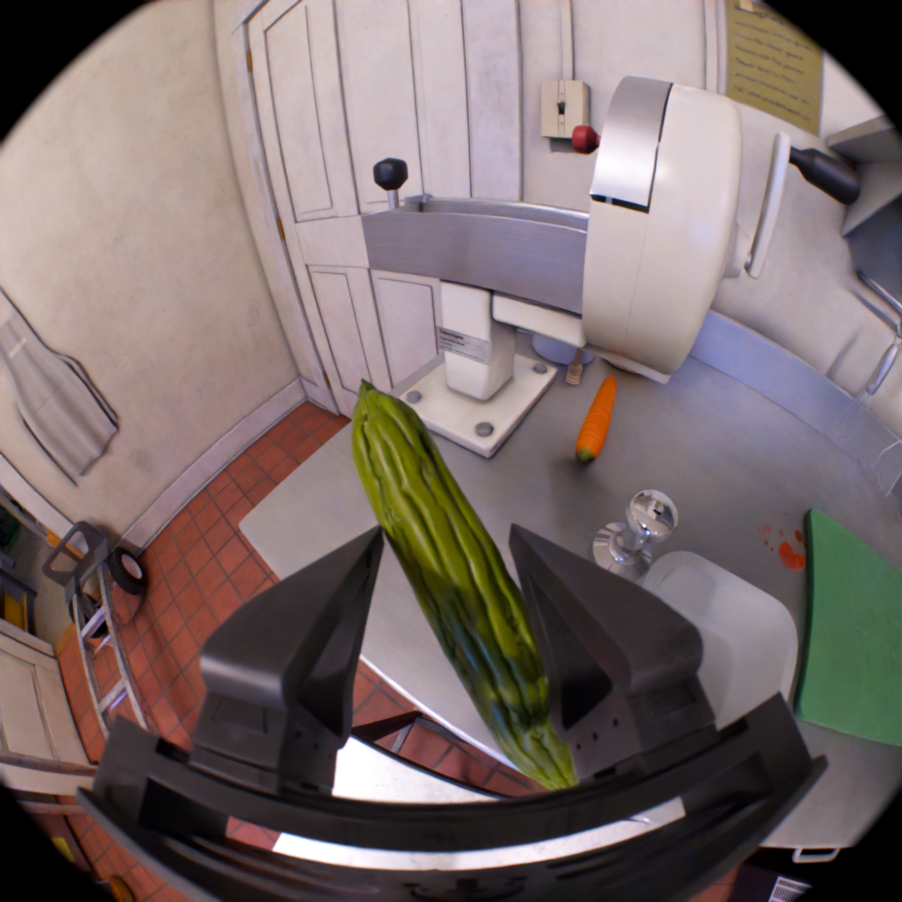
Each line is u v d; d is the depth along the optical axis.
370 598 0.102
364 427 0.113
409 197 0.290
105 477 0.950
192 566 1.184
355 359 1.306
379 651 0.230
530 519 0.301
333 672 0.076
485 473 0.338
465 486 0.329
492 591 0.101
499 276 0.243
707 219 0.100
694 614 0.223
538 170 0.442
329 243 0.898
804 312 0.296
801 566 0.223
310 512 0.316
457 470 0.343
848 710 0.089
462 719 0.193
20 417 0.474
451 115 0.419
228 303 1.204
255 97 0.501
